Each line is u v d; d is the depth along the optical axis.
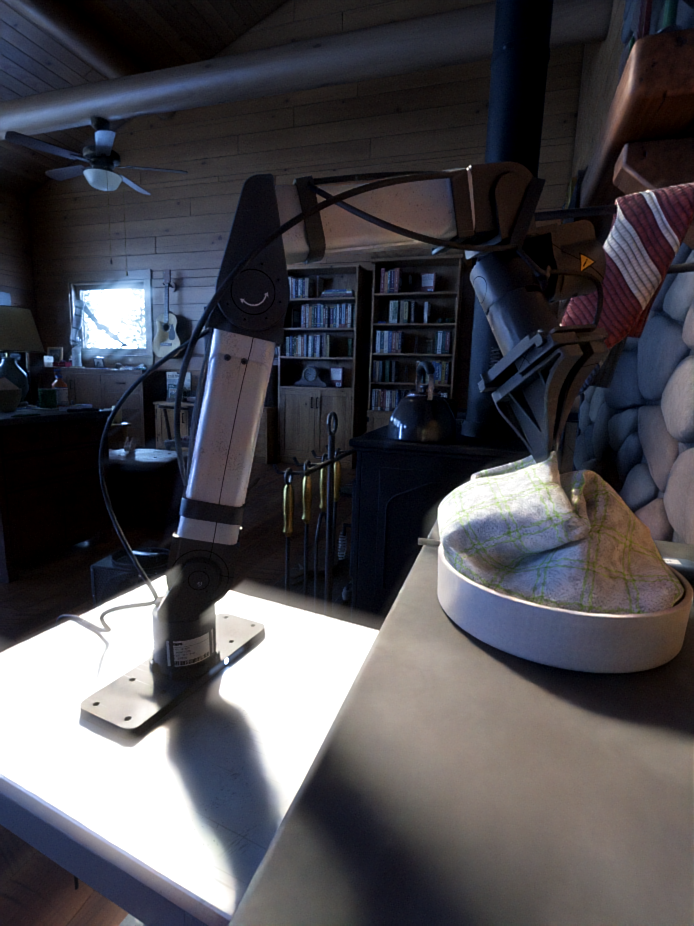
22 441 2.141
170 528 2.939
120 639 0.561
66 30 3.999
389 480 1.374
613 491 0.445
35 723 0.426
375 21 4.511
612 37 2.550
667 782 0.282
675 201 0.599
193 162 5.299
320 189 0.404
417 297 4.668
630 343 1.414
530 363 0.438
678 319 1.012
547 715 0.335
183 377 0.386
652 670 0.391
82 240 5.914
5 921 0.844
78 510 2.452
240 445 0.458
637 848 0.241
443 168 4.513
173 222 5.485
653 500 1.044
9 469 2.095
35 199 6.045
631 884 0.224
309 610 1.966
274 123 4.953
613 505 0.430
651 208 0.613
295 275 5.062
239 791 0.363
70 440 2.378
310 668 0.516
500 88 1.353
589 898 0.217
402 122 4.567
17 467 2.129
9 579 2.140
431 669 0.383
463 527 0.449
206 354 0.495
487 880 0.224
